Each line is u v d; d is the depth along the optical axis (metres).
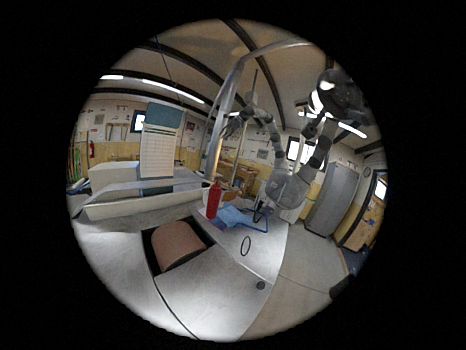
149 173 0.367
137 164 0.350
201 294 0.088
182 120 2.556
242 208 0.523
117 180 0.233
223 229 0.336
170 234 0.222
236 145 3.204
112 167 0.201
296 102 0.457
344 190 0.777
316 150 0.347
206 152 3.683
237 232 0.337
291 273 0.540
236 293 0.102
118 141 1.160
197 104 1.844
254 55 0.254
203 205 0.475
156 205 0.313
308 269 0.501
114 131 0.931
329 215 1.018
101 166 0.154
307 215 1.682
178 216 0.337
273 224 0.420
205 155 3.694
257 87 0.906
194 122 2.944
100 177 0.141
